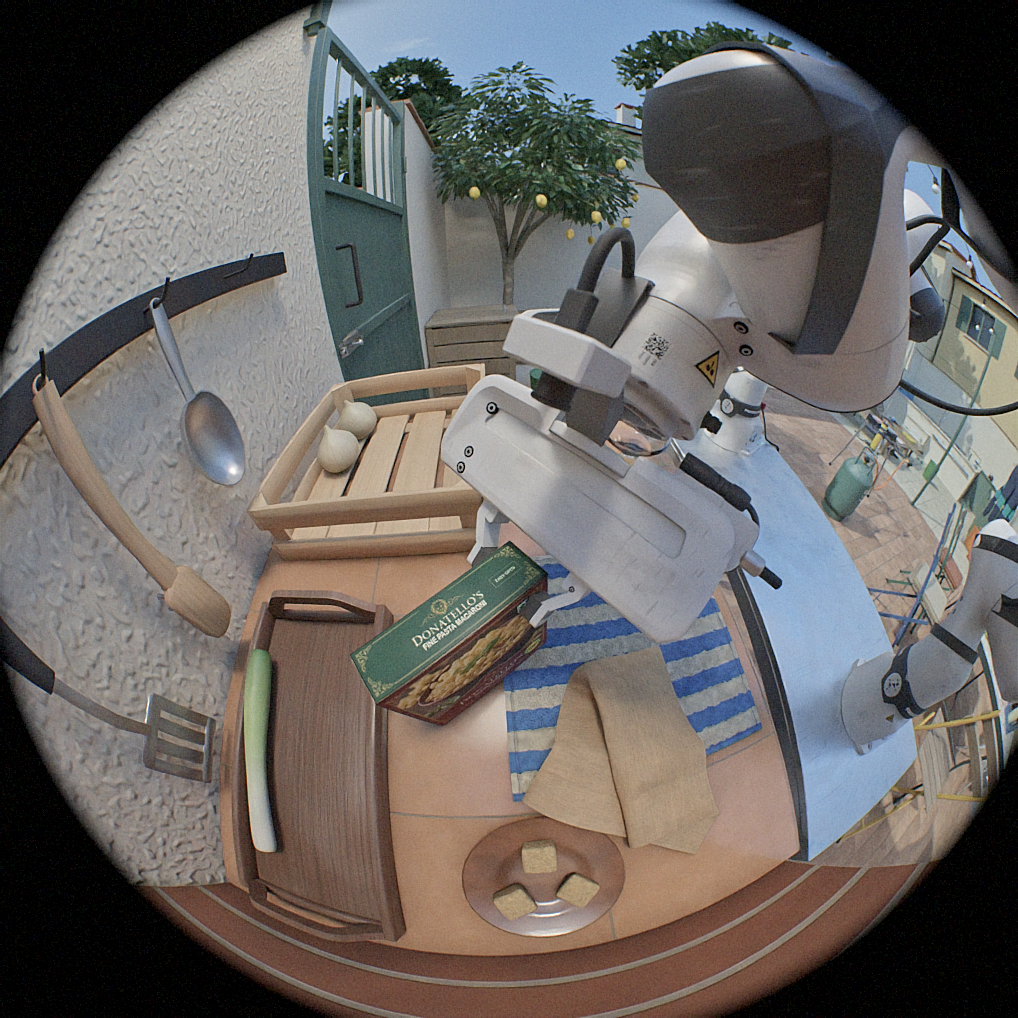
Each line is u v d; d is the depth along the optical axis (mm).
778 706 315
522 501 183
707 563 131
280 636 266
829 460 2132
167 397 165
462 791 189
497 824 168
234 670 228
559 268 2525
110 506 83
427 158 1067
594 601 318
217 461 233
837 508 1507
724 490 141
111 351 66
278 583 319
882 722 168
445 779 195
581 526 165
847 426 2849
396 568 348
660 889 107
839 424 2836
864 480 1267
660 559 143
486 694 254
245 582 300
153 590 145
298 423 456
